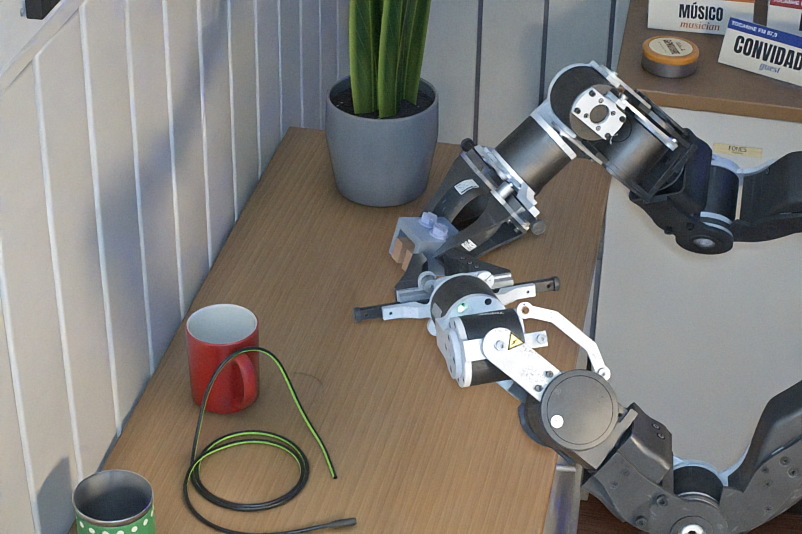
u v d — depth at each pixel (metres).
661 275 2.643
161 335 1.931
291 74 2.407
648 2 2.690
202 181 2.024
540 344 1.319
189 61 1.910
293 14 2.374
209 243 2.094
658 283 2.652
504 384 1.369
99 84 1.624
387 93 2.143
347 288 2.045
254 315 1.822
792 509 2.899
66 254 1.592
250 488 1.724
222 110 2.073
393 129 2.133
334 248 2.122
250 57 2.172
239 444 1.785
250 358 1.803
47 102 1.496
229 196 2.154
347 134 2.150
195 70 1.938
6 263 1.445
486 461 1.766
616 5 2.876
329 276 2.067
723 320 2.663
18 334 1.492
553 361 1.920
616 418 1.306
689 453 2.813
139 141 1.770
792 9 2.621
